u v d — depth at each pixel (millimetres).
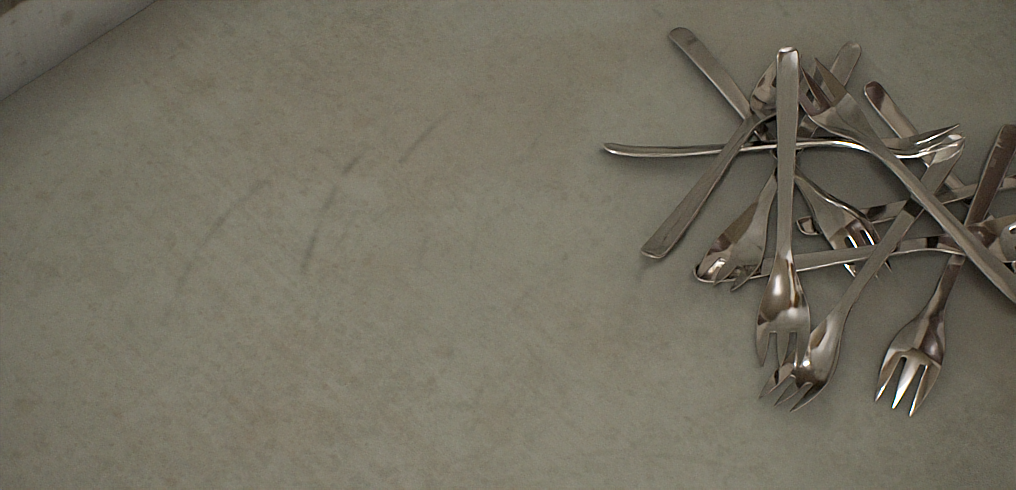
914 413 1003
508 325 1016
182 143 1065
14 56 1057
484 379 997
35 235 1027
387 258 1033
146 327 1001
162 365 990
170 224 1036
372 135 1077
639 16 1135
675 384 1003
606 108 1097
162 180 1051
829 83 1089
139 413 974
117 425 970
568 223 1053
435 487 963
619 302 1028
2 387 977
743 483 975
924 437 996
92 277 1015
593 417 990
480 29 1122
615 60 1116
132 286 1014
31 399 975
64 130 1065
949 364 1020
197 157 1061
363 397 987
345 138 1074
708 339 1019
